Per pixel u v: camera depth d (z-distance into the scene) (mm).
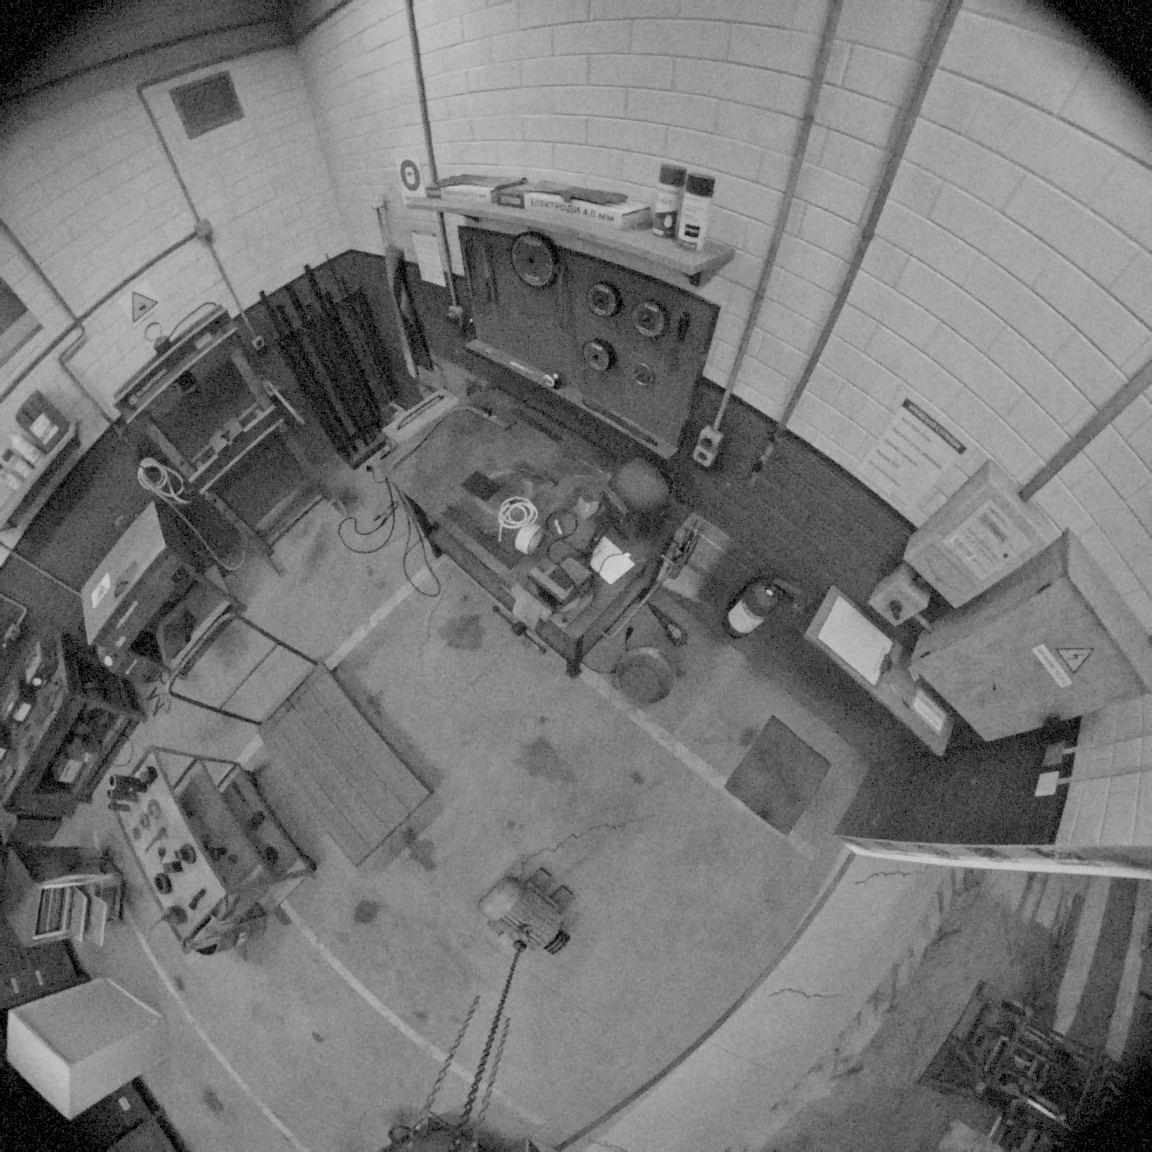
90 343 987
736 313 976
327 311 2096
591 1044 1365
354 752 1894
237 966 1380
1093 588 492
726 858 1842
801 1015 1342
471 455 1847
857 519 1165
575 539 1656
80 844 1483
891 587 1112
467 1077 1225
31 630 1267
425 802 1978
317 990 1408
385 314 2286
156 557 1598
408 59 664
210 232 1169
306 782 1808
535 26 469
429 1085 1172
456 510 1669
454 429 1922
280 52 649
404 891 1758
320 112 1013
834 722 2048
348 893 1723
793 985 1452
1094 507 473
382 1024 1357
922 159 342
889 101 290
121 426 1413
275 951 1487
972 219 359
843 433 1004
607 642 2364
